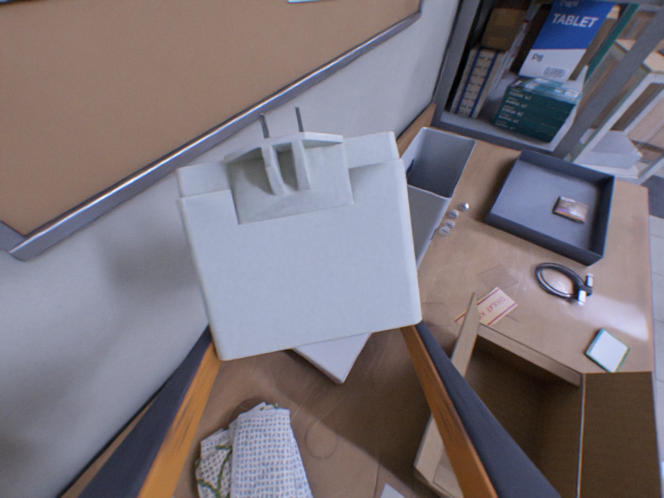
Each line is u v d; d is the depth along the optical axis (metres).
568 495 0.274
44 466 0.262
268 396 0.395
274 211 0.082
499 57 0.714
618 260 0.523
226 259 0.082
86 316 0.229
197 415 0.076
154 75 0.180
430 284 0.502
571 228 0.572
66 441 0.270
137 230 0.232
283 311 0.084
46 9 0.131
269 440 0.332
